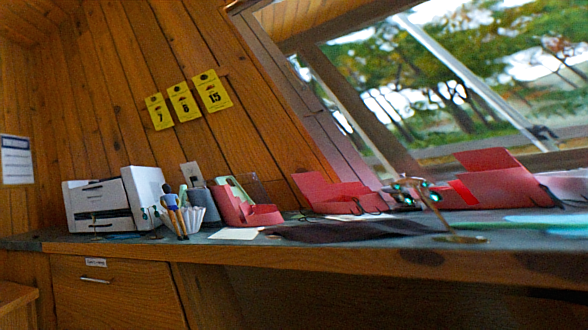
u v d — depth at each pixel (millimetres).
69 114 1612
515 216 373
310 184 656
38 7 1703
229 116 909
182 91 1034
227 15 978
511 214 386
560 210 370
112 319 617
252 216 583
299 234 423
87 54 1583
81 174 1431
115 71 1375
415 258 306
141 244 581
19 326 748
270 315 726
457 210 457
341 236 395
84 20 1671
